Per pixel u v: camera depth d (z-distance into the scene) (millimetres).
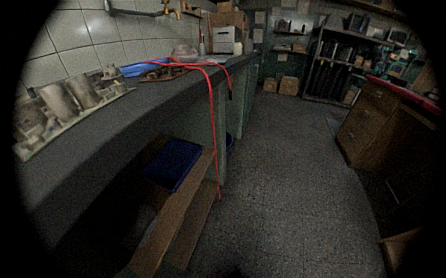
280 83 2592
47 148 75
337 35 1797
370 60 1592
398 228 515
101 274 152
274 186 931
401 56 1439
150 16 532
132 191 454
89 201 73
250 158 1167
